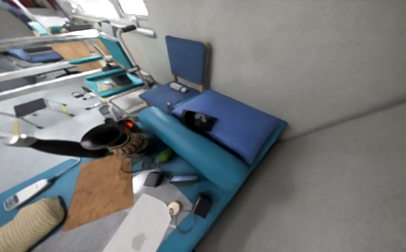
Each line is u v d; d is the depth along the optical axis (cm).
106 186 39.6
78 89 176.0
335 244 22.0
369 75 36.9
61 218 32.9
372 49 32.9
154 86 183.1
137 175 42.2
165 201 36.7
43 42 79.3
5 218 33.8
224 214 65.2
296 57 45.4
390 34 29.5
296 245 26.6
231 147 43.7
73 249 29.6
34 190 37.3
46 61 158.4
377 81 36.8
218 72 78.8
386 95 37.8
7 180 86.6
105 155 47.6
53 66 122.0
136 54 147.5
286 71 51.4
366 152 32.1
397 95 36.4
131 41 128.3
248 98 79.3
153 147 50.3
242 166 33.0
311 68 45.0
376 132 34.8
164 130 41.5
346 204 25.8
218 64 73.4
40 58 155.6
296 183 42.6
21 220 31.0
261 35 47.2
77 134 116.7
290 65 48.7
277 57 49.5
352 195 26.3
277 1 37.5
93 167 44.2
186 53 73.9
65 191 38.7
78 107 146.3
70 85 184.3
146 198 37.2
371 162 29.0
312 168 42.7
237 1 43.9
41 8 224.0
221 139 44.8
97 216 34.0
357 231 21.2
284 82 55.6
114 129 34.4
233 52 60.7
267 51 50.2
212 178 32.2
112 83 98.1
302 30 38.8
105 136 34.3
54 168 43.9
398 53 30.8
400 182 22.1
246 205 55.8
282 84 57.0
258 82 64.8
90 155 42.1
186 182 33.3
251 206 52.1
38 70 117.1
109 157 46.9
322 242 23.6
